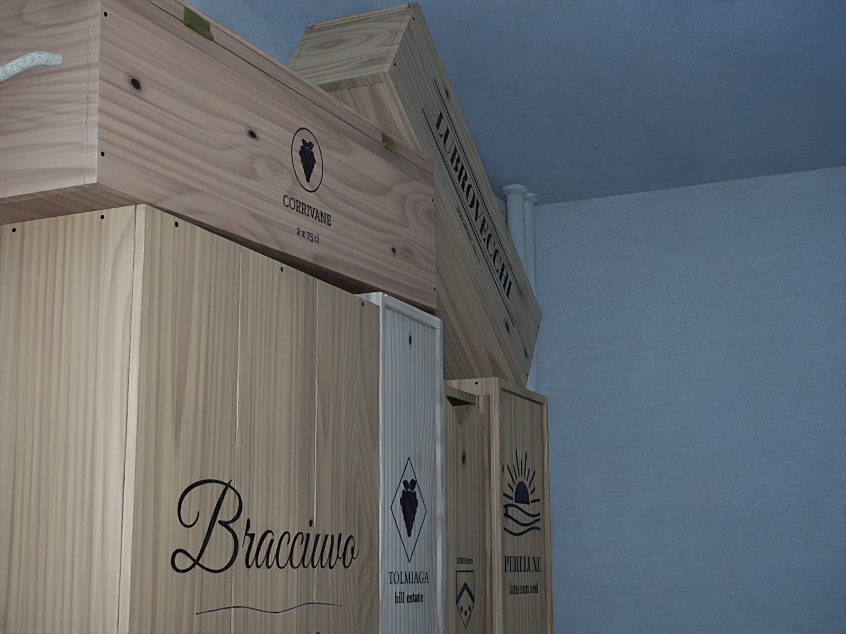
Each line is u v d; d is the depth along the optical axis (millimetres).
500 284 1316
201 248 789
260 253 882
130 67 731
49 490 728
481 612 1201
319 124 948
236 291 823
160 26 763
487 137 1666
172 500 737
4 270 774
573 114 1583
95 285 742
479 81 1475
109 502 709
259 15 1294
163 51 764
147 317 730
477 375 1363
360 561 954
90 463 719
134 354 721
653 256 1883
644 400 1848
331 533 915
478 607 1195
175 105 771
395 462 1046
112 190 709
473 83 1481
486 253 1284
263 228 857
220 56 825
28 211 752
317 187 935
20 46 730
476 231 1261
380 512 1001
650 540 1807
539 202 1961
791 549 1725
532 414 1378
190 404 763
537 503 1368
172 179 761
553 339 1925
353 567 943
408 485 1065
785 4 1277
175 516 739
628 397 1859
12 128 724
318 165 941
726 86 1494
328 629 899
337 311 955
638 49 1386
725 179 1850
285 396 871
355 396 971
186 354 764
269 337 857
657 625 1781
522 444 1339
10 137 723
